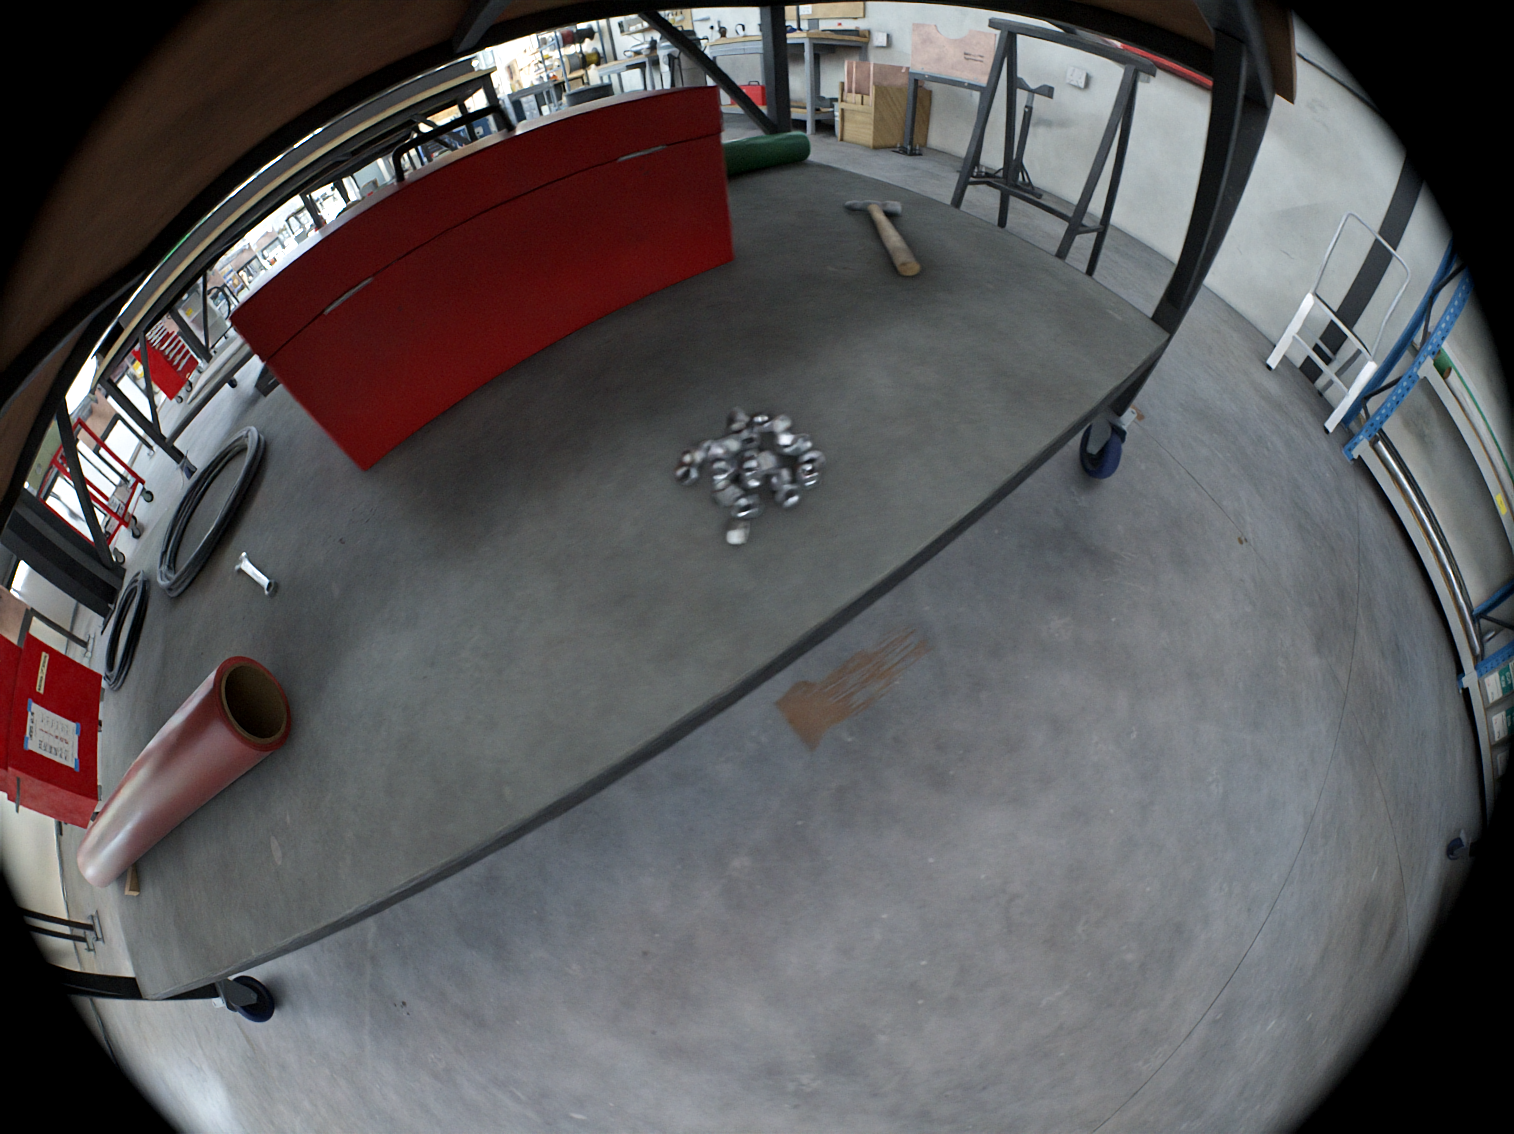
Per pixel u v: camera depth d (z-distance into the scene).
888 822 0.568
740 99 0.765
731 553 0.350
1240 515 0.727
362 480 0.445
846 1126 0.330
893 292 0.516
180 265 0.642
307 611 0.364
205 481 0.546
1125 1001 0.345
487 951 0.497
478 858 0.284
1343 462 0.777
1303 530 0.678
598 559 0.358
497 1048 0.407
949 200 1.628
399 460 0.450
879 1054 0.396
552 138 0.312
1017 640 0.670
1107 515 0.762
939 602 0.715
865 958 0.477
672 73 2.677
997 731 0.608
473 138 1.732
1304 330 0.925
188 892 0.193
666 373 0.460
